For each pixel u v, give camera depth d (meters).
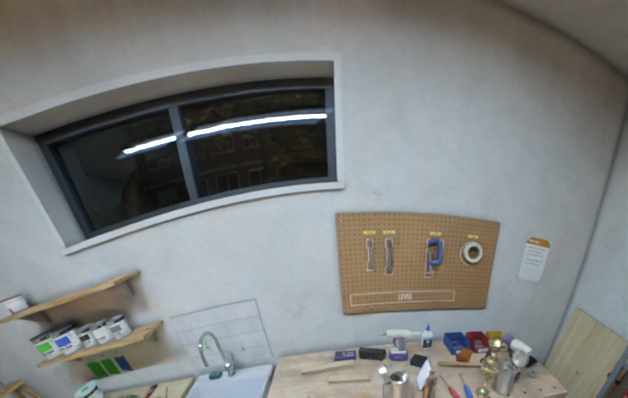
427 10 0.403
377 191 0.934
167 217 0.701
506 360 1.459
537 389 1.254
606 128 0.755
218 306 1.094
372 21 0.415
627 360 0.907
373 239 1.077
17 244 0.440
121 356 1.036
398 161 0.850
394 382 1.036
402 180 0.917
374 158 0.822
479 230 1.137
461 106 0.695
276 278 1.102
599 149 0.843
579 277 1.465
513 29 0.455
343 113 0.656
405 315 1.444
